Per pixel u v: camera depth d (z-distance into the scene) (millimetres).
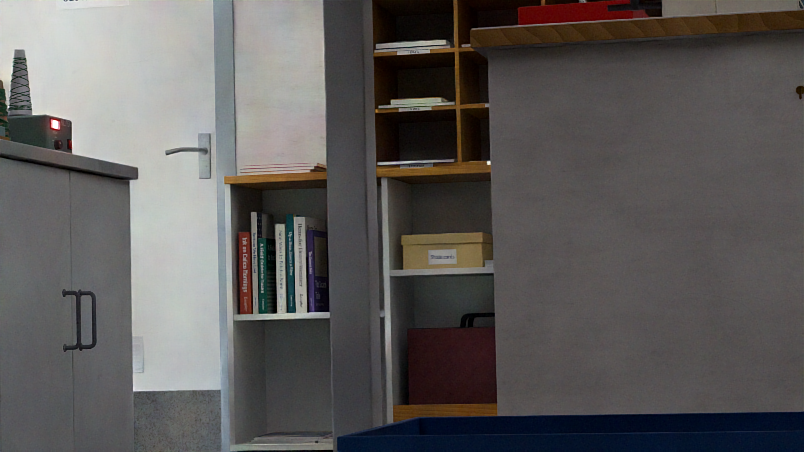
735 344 2848
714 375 2853
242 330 5768
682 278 2871
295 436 5654
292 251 5688
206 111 6173
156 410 6162
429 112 5638
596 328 2897
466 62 5681
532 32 2910
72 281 4445
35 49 6322
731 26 2841
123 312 4755
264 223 5795
